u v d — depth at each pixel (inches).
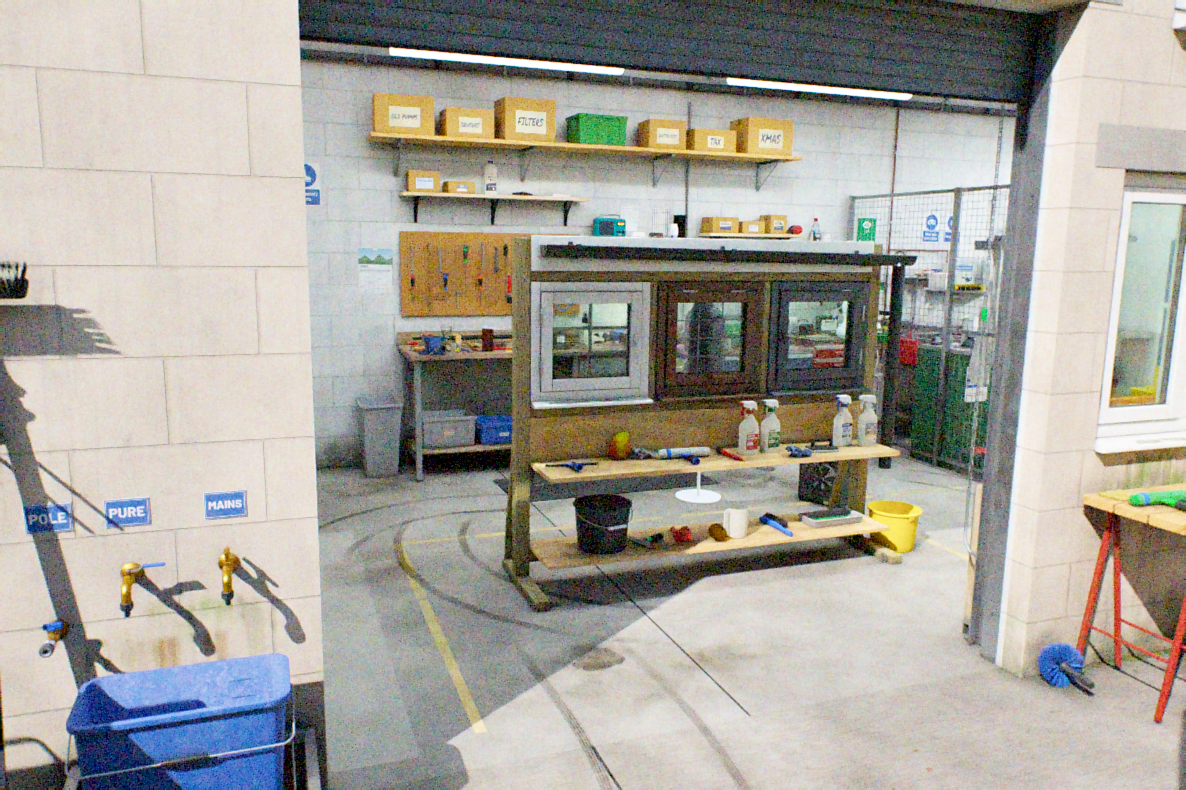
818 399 186.15
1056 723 122.14
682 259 165.59
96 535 86.92
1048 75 125.19
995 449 140.86
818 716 123.08
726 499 229.28
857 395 189.45
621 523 163.94
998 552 137.71
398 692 128.00
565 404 163.68
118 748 78.28
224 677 89.27
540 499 226.11
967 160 317.49
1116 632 136.83
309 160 241.62
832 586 170.88
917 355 275.11
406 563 179.88
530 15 103.32
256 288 88.36
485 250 261.42
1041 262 127.92
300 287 89.78
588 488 237.08
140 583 89.04
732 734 118.20
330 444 255.79
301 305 90.09
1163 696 121.67
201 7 82.77
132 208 83.46
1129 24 121.57
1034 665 135.29
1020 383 132.23
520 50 104.33
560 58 106.26
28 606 85.85
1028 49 128.15
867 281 186.49
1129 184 129.41
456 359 240.61
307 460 92.78
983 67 126.70
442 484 239.87
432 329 260.69
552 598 163.10
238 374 89.07
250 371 89.42
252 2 84.17
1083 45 119.89
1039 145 127.15
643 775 108.72
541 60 105.53
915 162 309.93
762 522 184.73
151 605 89.73
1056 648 132.27
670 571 177.60
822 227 301.12
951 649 144.47
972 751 114.98
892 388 186.94
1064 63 122.83
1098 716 124.15
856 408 189.66
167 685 87.48
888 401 187.54
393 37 99.21
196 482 89.34
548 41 105.12
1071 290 125.69
